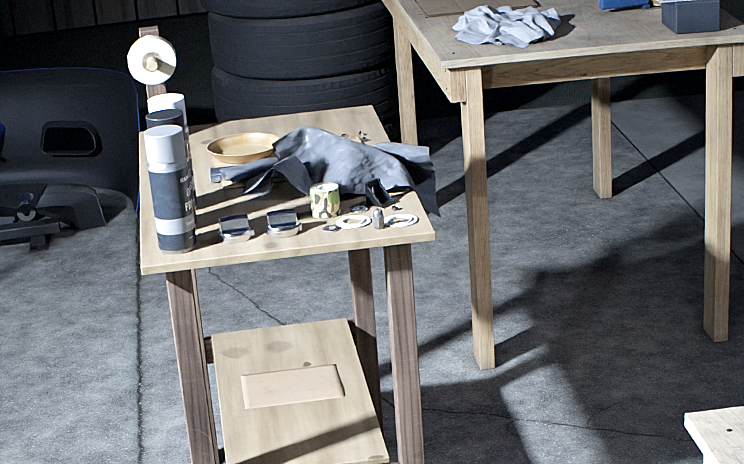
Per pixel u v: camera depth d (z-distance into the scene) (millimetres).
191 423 2909
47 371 4269
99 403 4069
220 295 4617
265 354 3463
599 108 4908
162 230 2740
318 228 2804
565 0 4083
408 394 2923
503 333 4221
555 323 4249
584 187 5153
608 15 3910
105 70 5368
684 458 3561
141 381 4160
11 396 4154
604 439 3671
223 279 4722
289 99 5103
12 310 4666
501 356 4100
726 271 3975
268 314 4465
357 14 5021
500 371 4025
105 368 4251
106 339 4417
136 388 4126
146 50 3177
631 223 4841
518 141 5623
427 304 4430
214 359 3466
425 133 5790
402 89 4824
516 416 3807
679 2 3676
